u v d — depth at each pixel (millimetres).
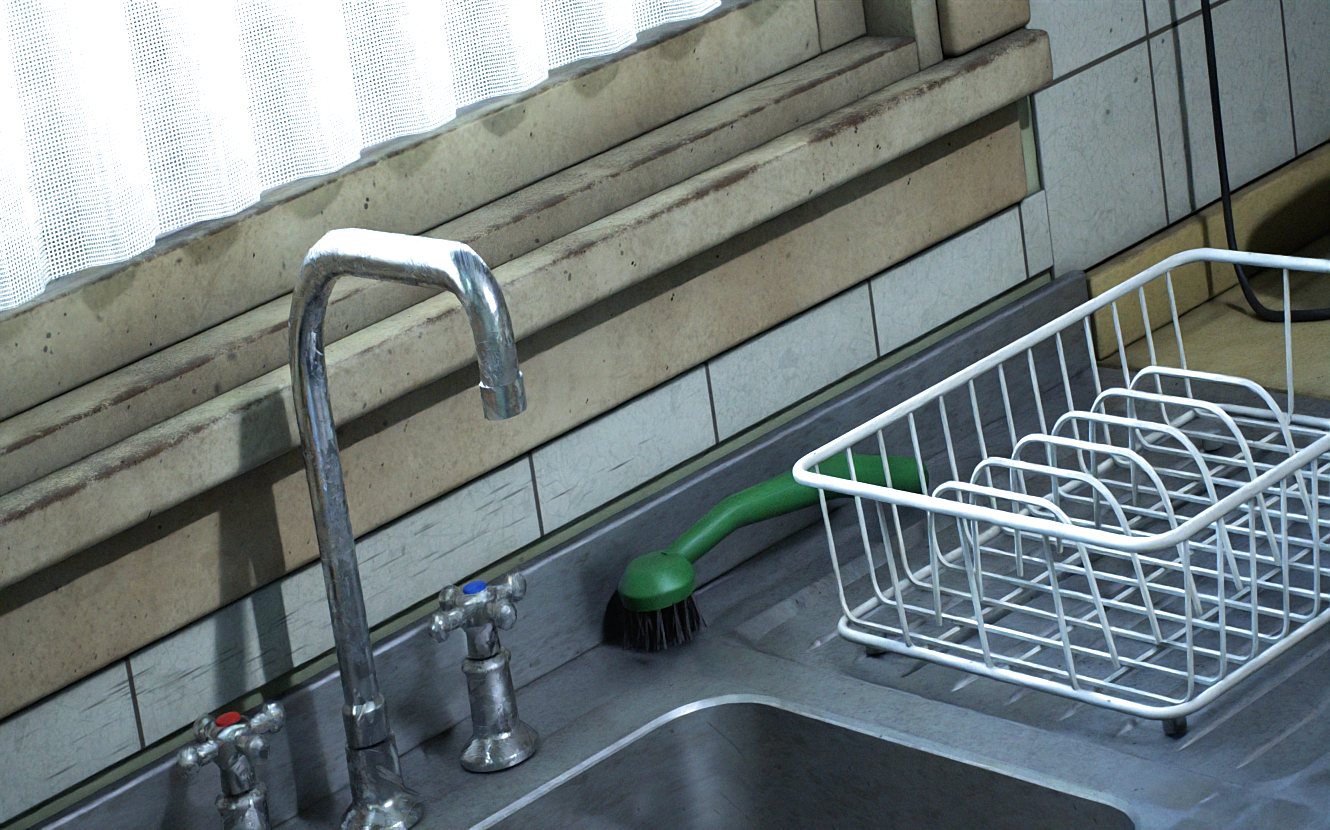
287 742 1904
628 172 2056
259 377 1885
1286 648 1783
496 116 2047
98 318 1876
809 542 2134
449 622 1891
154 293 1899
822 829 1895
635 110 2119
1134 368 2299
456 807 1873
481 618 1899
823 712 1878
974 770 1774
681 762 1933
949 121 2181
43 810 1824
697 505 2093
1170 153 2374
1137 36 2342
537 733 1928
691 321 2083
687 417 2097
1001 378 2047
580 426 2042
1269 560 1897
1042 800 1734
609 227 2015
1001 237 2269
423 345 1918
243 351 1883
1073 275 2304
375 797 1859
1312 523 1903
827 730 1874
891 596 1985
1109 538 1720
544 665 2023
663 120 2134
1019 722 1820
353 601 1841
